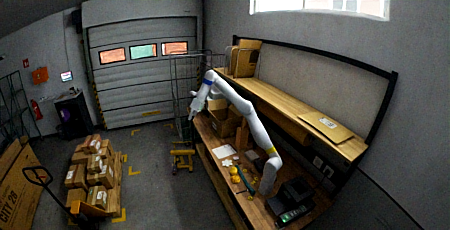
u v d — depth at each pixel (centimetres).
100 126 331.0
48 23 170.1
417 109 42.9
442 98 27.4
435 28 22.1
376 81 66.0
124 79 297.7
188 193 205.9
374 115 70.8
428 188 33.0
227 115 202.2
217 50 271.5
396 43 47.0
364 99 76.0
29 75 190.4
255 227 87.8
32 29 151.7
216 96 197.7
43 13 135.1
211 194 206.7
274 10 135.7
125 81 300.3
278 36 135.5
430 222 26.0
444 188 23.6
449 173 22.5
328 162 106.0
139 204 181.4
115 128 328.5
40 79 203.3
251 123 103.3
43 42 182.3
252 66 170.0
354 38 72.1
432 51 27.6
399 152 55.1
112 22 239.5
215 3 241.4
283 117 119.5
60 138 276.4
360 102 79.1
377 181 68.8
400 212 47.8
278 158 98.8
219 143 163.5
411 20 33.0
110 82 287.0
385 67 58.2
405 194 47.4
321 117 95.9
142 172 230.9
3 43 114.4
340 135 78.7
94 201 143.8
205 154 245.6
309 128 88.6
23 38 145.8
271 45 147.5
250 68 171.0
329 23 85.2
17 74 168.1
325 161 108.0
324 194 106.2
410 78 44.4
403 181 50.4
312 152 120.0
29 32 149.9
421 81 38.1
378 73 61.6
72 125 293.9
